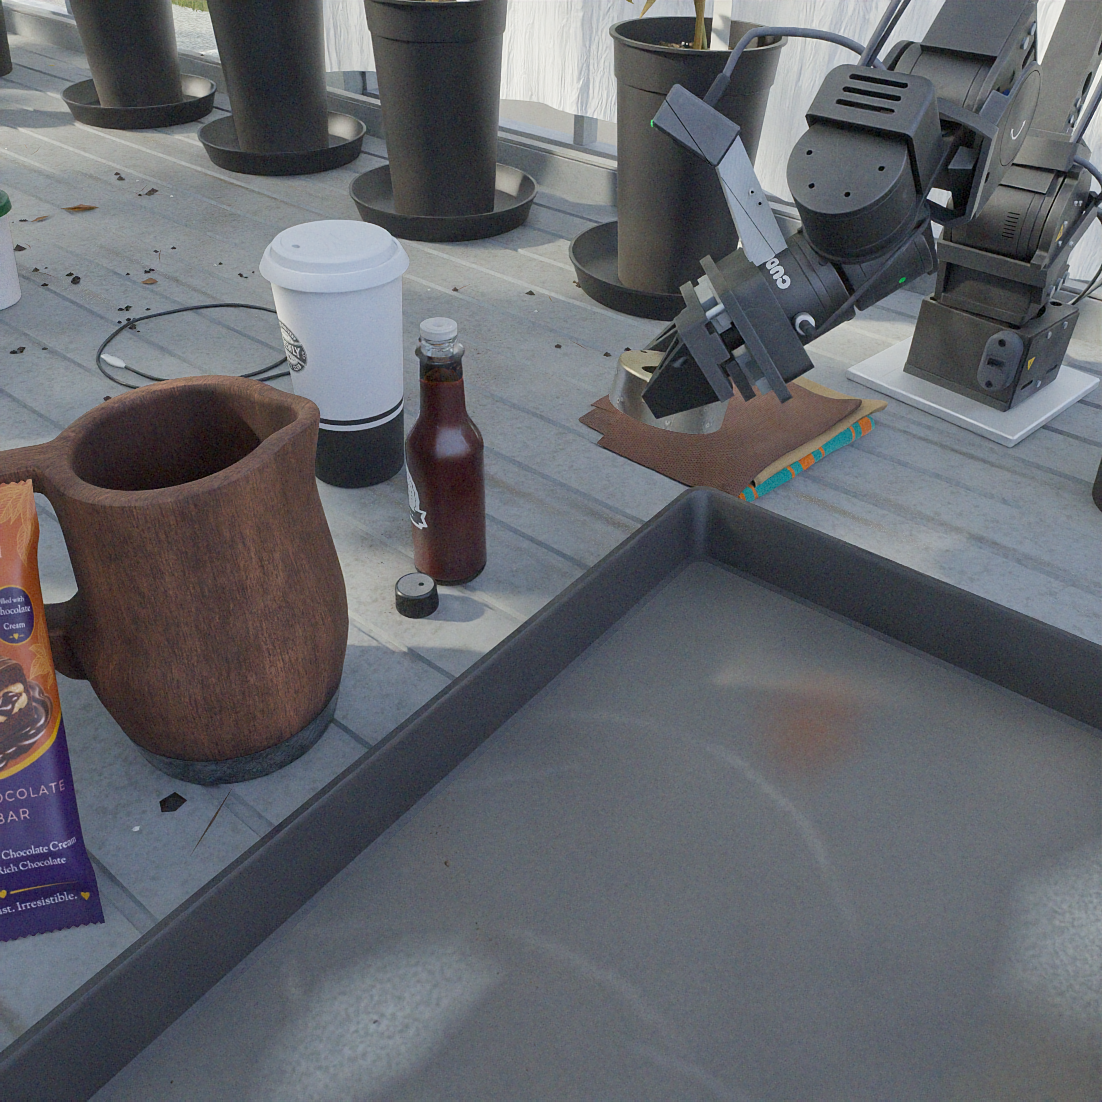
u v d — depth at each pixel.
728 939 0.444
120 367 0.864
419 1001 0.418
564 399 0.839
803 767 0.524
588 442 0.792
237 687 0.459
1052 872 0.476
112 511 0.407
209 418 0.491
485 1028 0.410
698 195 0.925
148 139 1.401
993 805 0.507
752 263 0.552
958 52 0.534
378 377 0.677
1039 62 1.569
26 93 1.582
